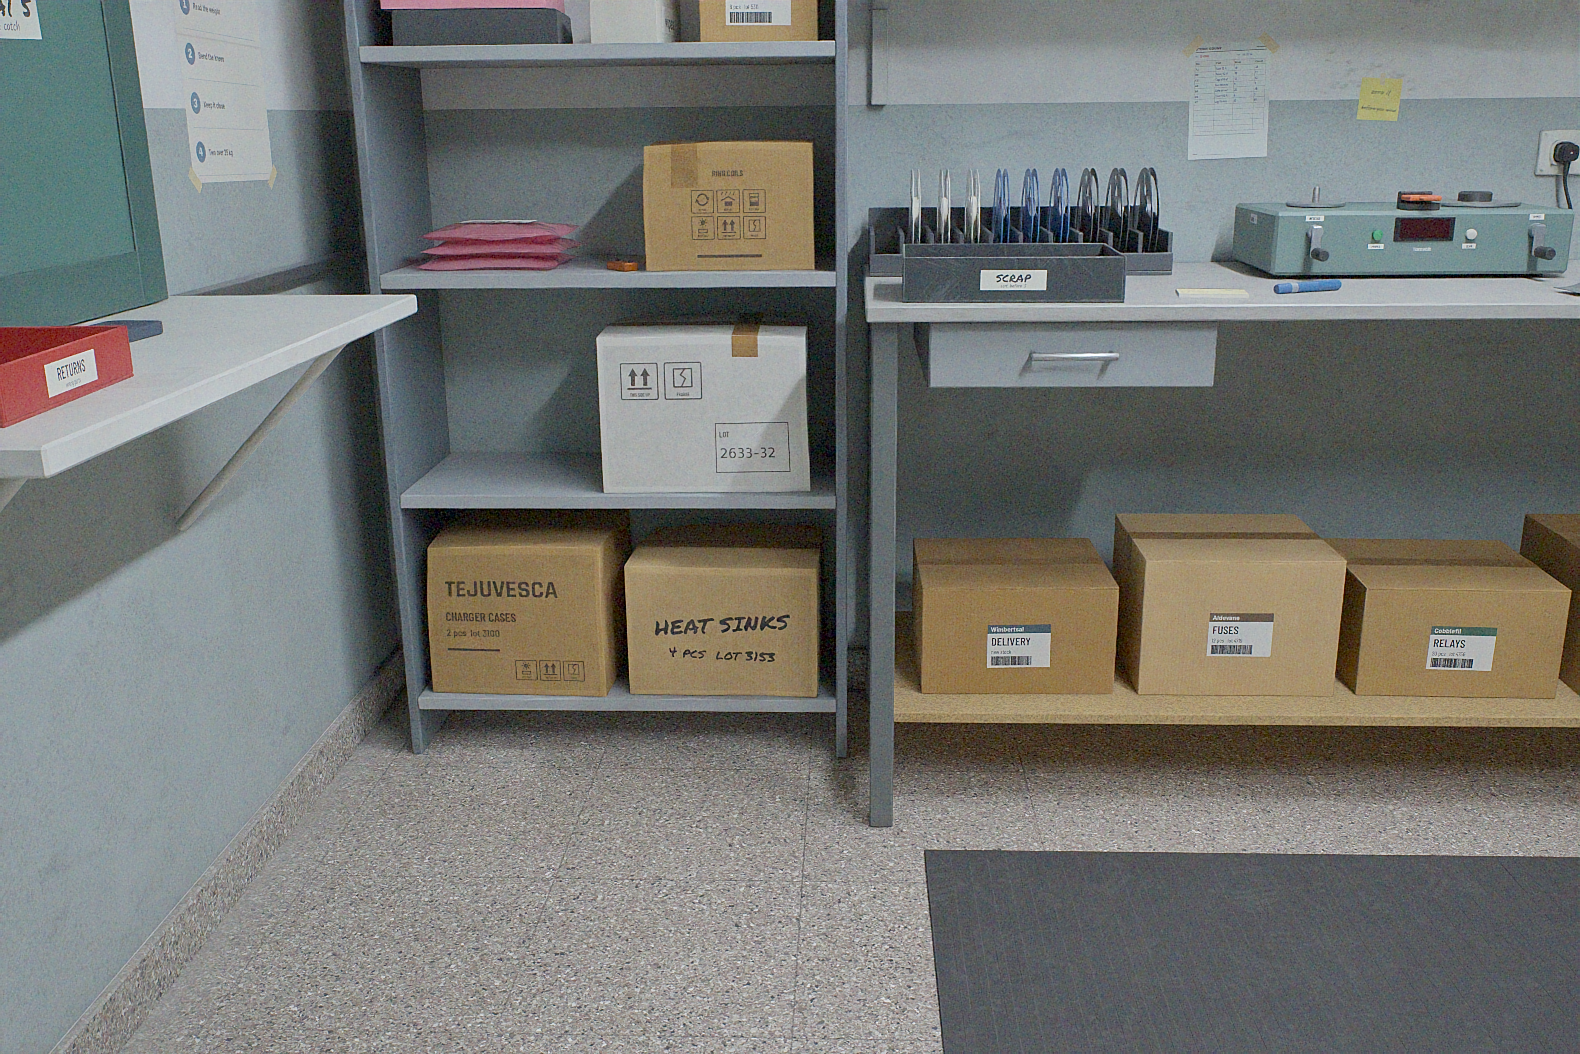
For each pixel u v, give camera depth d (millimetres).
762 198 2437
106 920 1848
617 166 2737
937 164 2711
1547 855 2310
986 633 2464
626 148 2727
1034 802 2506
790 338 2497
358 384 2789
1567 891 2192
